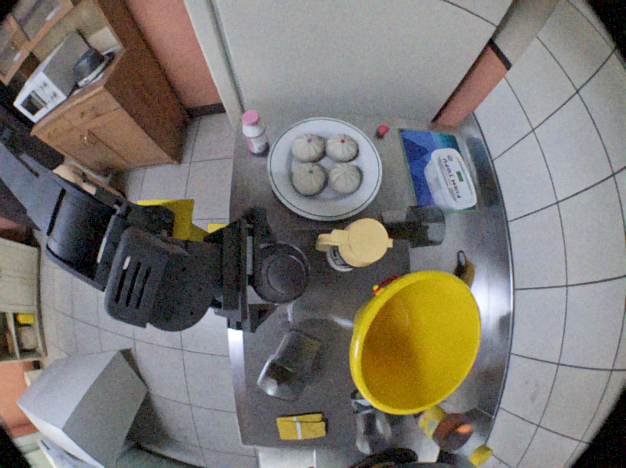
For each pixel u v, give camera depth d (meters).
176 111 1.237
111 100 0.655
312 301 0.407
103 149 0.983
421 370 0.277
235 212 0.448
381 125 0.474
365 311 0.243
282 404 0.356
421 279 0.241
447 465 0.227
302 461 0.437
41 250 1.206
